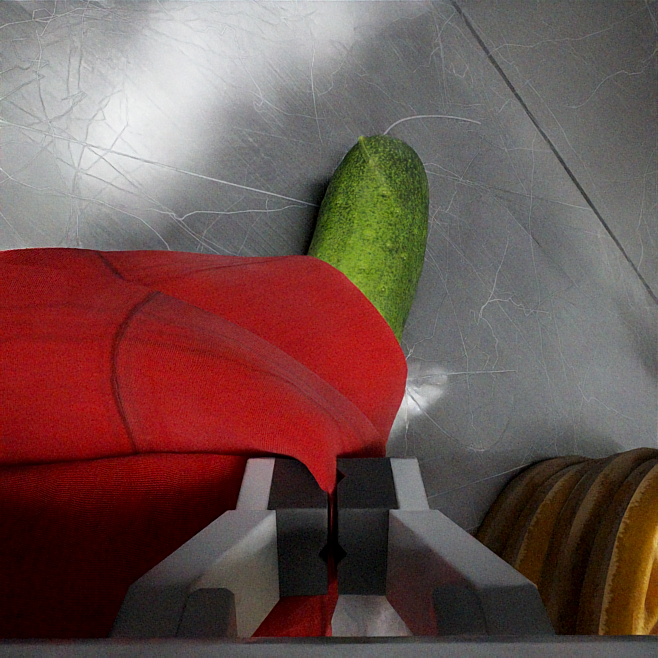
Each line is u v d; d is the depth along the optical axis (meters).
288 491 0.095
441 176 0.273
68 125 0.167
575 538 0.209
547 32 0.296
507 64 0.317
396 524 0.090
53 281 0.128
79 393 0.117
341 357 0.150
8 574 0.103
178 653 0.057
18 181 0.156
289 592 0.098
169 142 0.187
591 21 0.283
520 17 0.295
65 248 0.160
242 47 0.212
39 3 0.168
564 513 0.222
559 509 0.227
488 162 0.300
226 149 0.200
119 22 0.183
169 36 0.193
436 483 0.237
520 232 0.308
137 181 0.178
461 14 0.306
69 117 0.168
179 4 0.198
